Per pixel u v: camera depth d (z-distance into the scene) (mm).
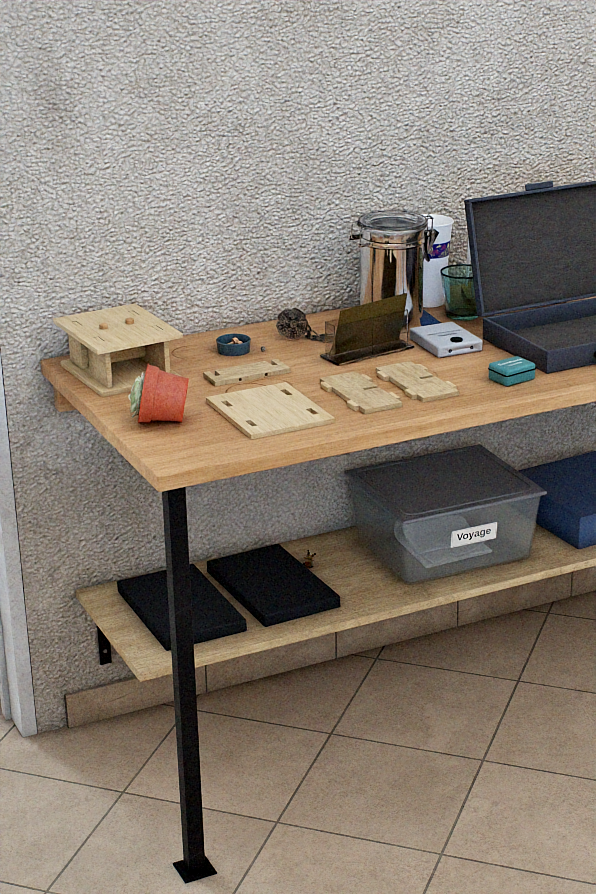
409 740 3245
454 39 3160
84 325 2912
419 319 3121
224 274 3121
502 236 3071
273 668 3480
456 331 3045
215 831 2985
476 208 3043
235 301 3151
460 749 3213
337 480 3397
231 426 2698
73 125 2892
